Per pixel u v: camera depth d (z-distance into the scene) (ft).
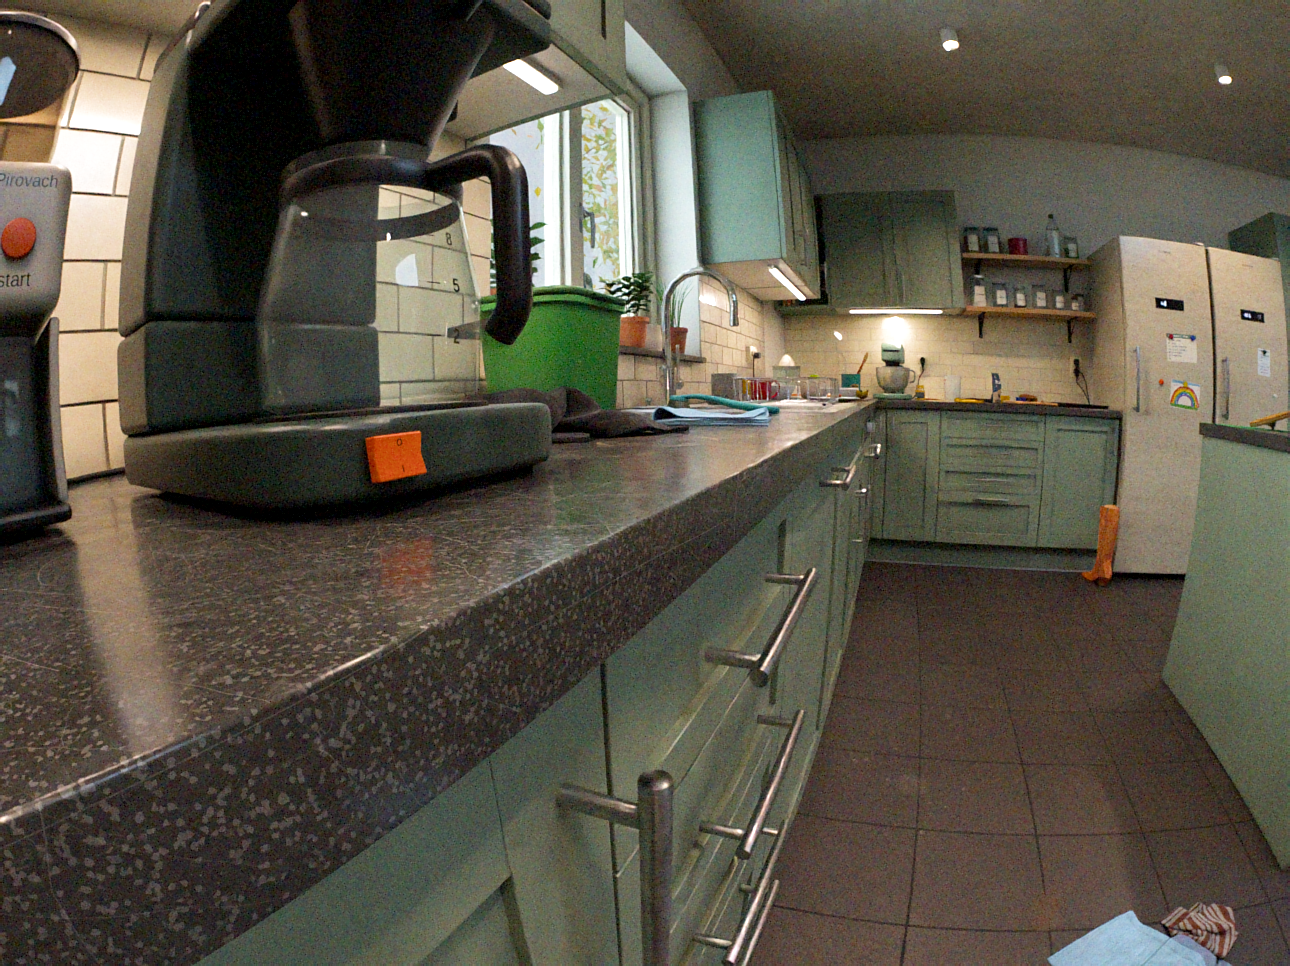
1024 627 6.510
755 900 1.369
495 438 0.927
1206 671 3.463
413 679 0.342
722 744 1.301
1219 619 3.395
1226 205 6.538
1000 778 3.725
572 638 0.522
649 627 0.853
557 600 0.497
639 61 5.606
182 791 0.190
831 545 3.525
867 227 9.753
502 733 0.427
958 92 7.652
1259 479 2.892
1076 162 8.231
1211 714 3.177
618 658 0.760
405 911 0.392
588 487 0.897
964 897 2.616
